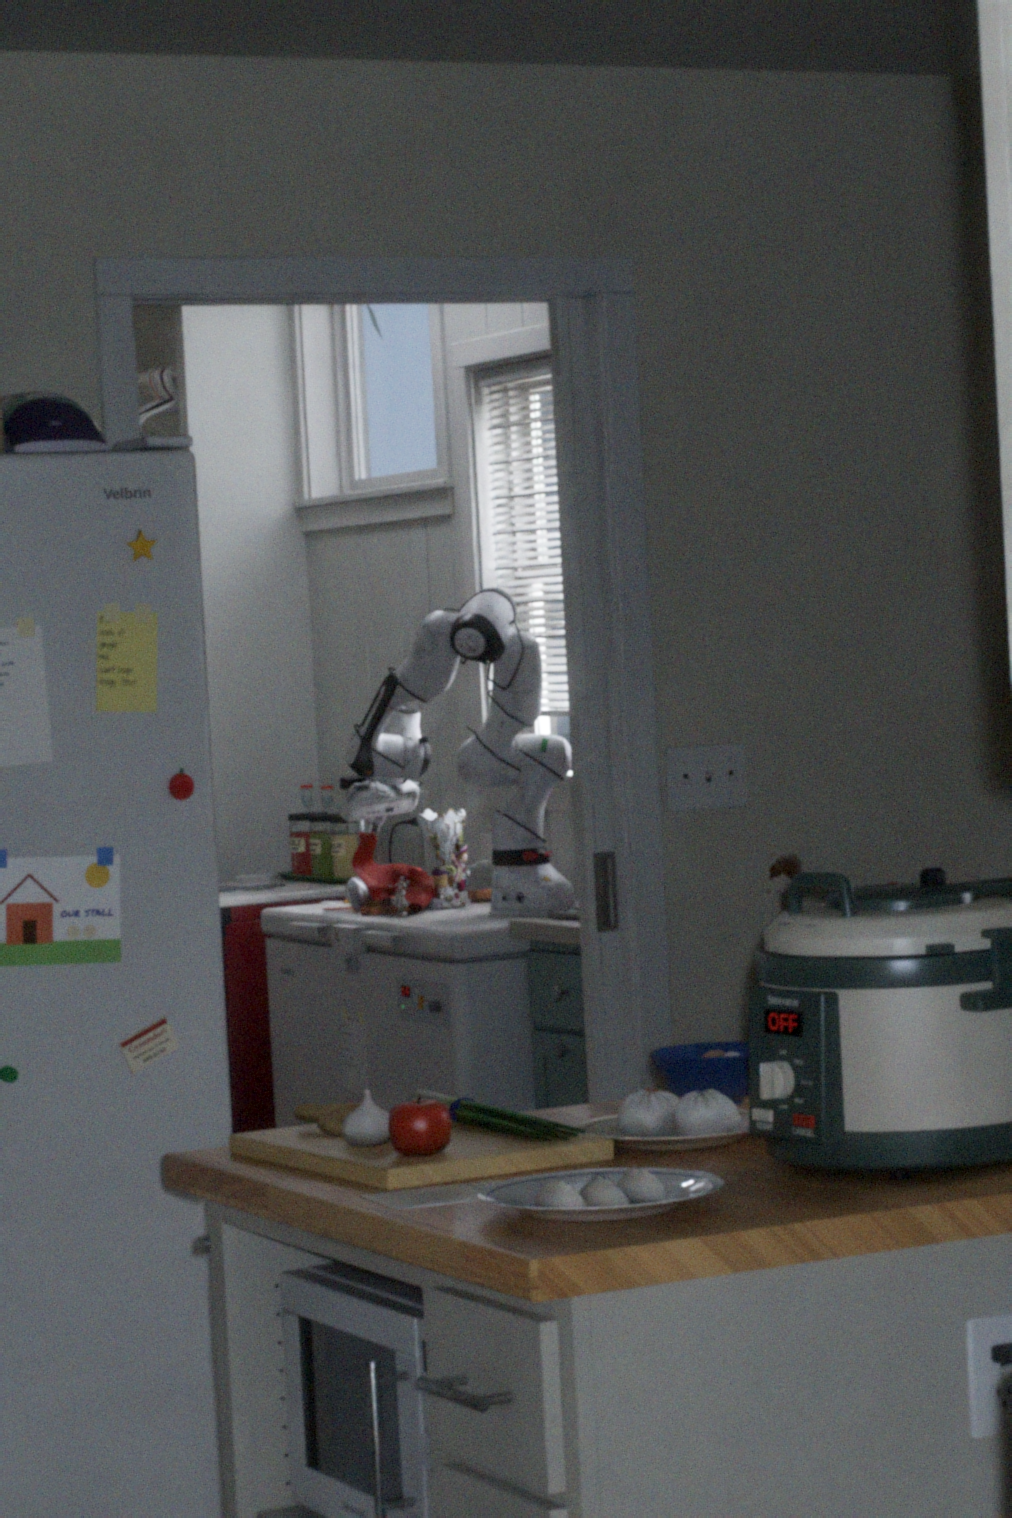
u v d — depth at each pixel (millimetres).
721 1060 4124
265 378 9662
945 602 6620
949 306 6619
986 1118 3546
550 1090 7477
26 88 5825
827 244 6502
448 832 8116
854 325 6528
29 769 5012
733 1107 3859
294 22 5688
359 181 6089
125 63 5900
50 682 5025
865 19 5942
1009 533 1784
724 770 6407
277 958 8388
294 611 9705
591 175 6286
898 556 6574
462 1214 3492
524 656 7766
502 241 6210
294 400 9688
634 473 6310
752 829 6440
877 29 6050
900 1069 3533
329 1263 4035
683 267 6369
